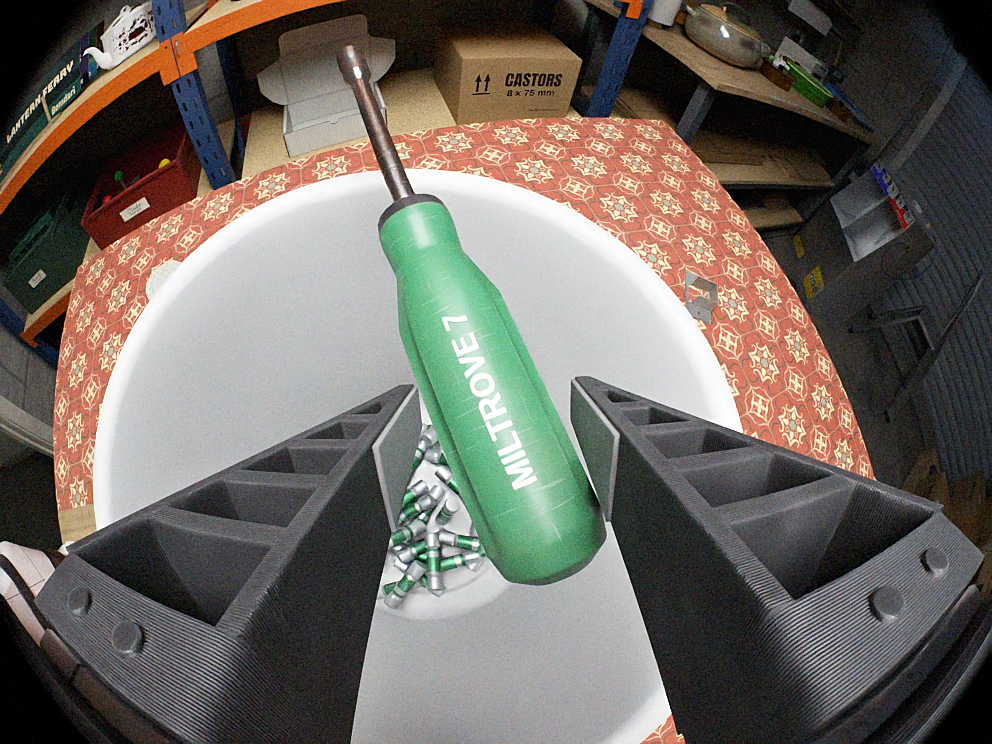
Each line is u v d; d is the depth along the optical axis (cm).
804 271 161.2
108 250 43.3
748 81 73.3
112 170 59.1
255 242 16.7
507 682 17.6
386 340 29.6
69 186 45.3
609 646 15.6
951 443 122.1
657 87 136.0
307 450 6.0
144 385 13.4
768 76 80.5
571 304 21.4
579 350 23.3
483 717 14.2
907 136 104.4
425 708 15.5
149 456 13.6
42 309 50.4
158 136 63.2
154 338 13.7
